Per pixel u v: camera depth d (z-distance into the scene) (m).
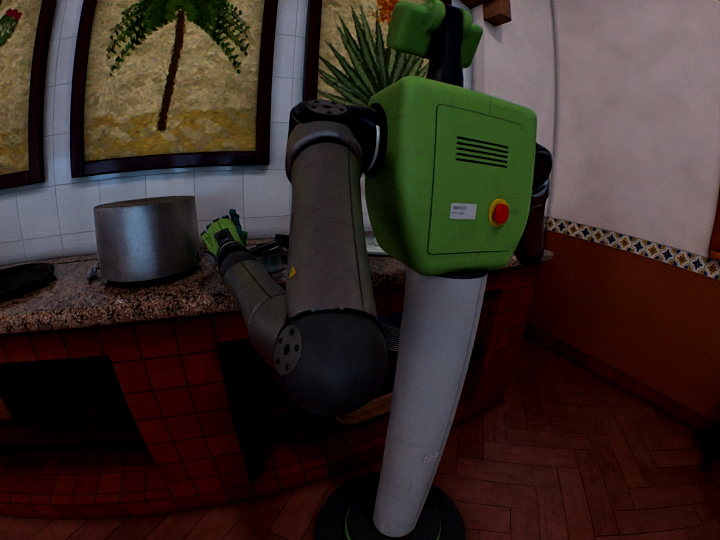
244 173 1.156
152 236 0.647
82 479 0.716
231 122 1.053
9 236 0.751
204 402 0.757
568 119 1.693
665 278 1.228
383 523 0.717
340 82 1.187
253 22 0.953
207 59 0.932
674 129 1.045
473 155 0.413
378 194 0.473
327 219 0.285
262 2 0.935
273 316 0.275
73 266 0.789
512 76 1.502
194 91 0.953
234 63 0.982
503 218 0.451
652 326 1.306
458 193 0.424
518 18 1.407
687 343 1.084
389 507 0.679
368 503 0.850
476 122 0.399
